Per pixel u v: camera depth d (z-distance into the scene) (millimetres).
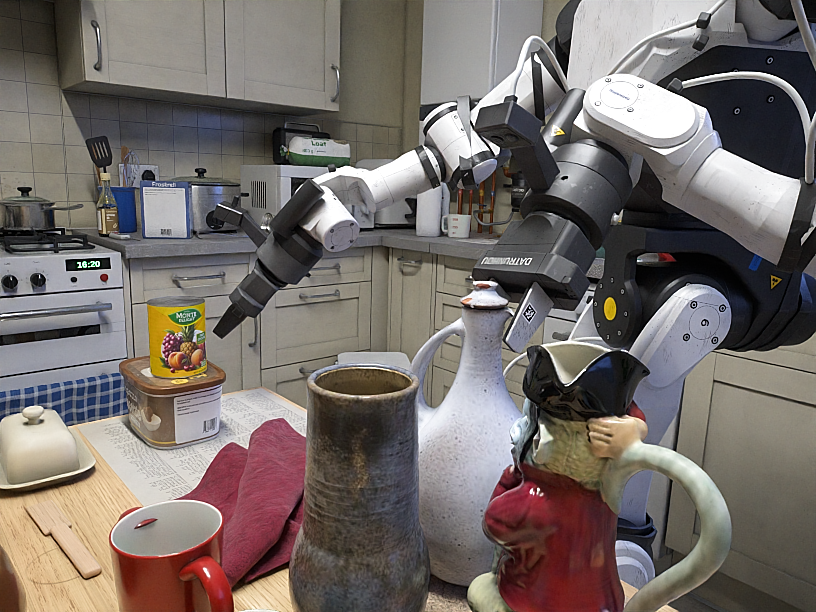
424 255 2327
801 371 1412
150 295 1926
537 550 408
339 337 2451
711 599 1694
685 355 741
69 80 2073
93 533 635
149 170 2388
